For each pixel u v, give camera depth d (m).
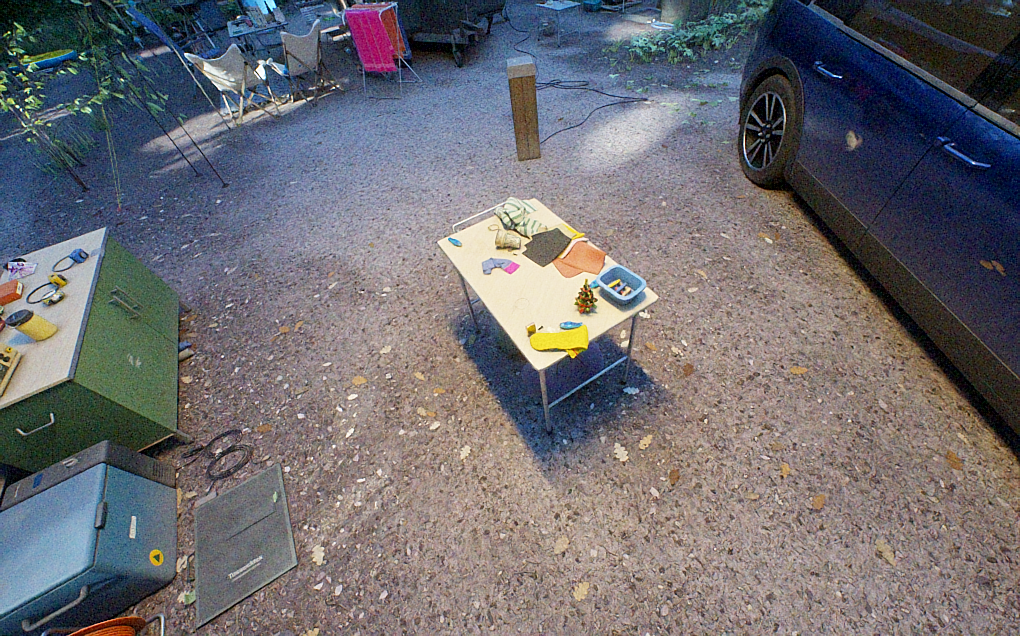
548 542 1.577
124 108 5.835
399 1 5.203
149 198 3.948
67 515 1.447
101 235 2.197
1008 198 1.380
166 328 2.330
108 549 1.423
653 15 6.205
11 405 1.486
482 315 2.428
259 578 1.591
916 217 1.708
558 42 5.714
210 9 9.065
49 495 1.507
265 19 5.511
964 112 1.536
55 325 1.703
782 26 2.513
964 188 1.512
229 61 4.457
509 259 1.694
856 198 2.024
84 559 1.340
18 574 1.329
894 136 1.784
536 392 1.876
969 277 1.521
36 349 1.635
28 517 1.458
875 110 1.874
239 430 2.068
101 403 1.662
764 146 3.022
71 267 2.015
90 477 1.539
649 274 2.509
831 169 2.172
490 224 1.877
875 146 1.883
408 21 5.462
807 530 1.513
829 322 2.127
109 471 1.588
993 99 1.457
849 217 2.086
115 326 1.932
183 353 2.422
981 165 1.443
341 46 7.118
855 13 2.022
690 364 2.046
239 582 1.589
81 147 5.050
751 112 2.932
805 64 2.306
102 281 2.012
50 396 1.539
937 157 1.604
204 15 9.073
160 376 2.055
